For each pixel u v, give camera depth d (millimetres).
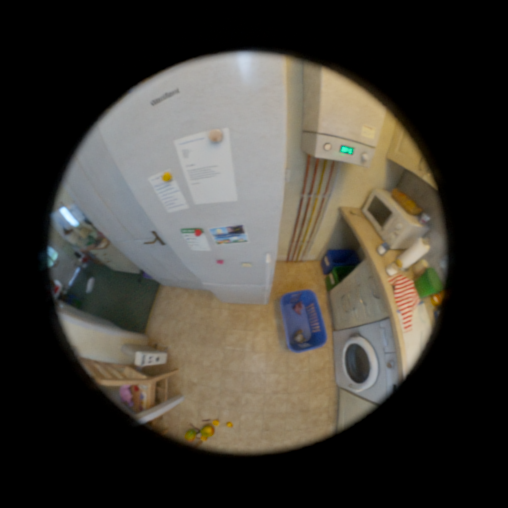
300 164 742
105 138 153
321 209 1026
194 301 1488
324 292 1380
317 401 658
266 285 740
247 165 283
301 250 1532
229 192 350
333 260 1560
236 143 238
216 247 571
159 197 358
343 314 918
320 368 876
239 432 528
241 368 990
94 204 501
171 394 770
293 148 658
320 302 1315
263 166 283
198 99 147
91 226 1283
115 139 170
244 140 231
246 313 1354
